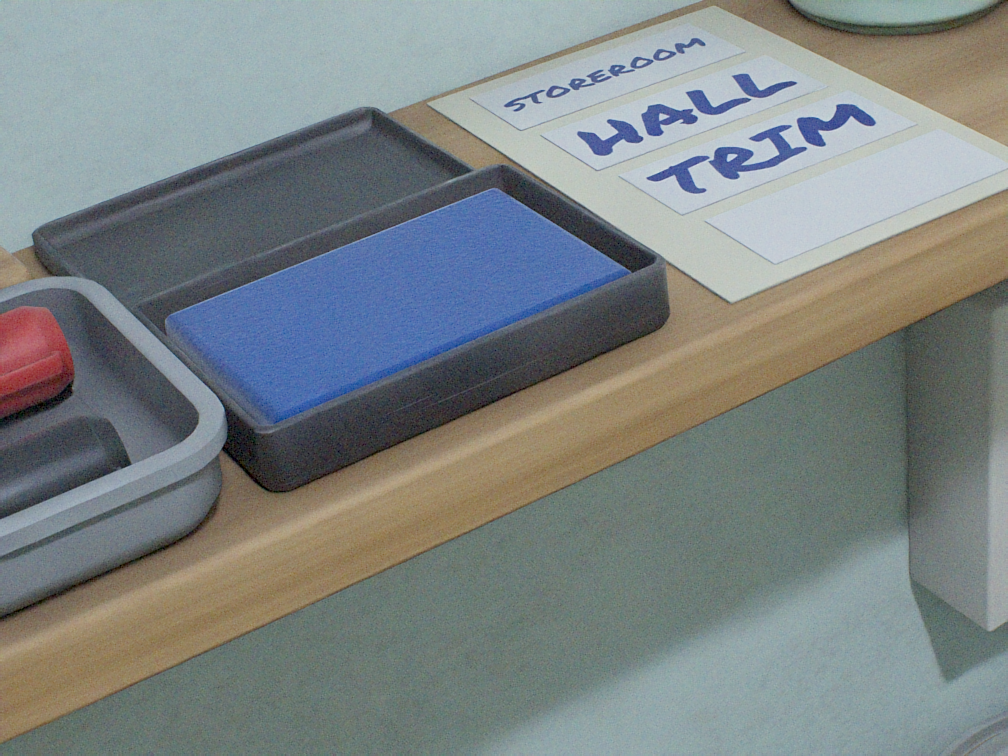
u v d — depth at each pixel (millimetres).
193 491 342
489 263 395
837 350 405
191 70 459
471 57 498
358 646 549
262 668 534
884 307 408
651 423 385
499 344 369
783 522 621
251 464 358
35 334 375
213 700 530
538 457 373
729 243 414
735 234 417
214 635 349
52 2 434
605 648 600
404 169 454
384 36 483
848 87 471
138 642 341
